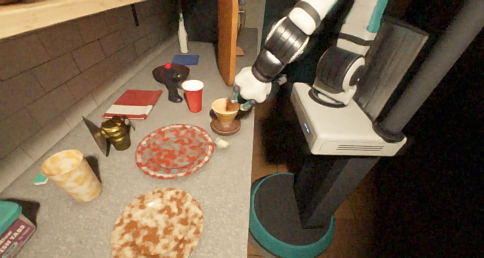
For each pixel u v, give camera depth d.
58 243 0.379
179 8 1.072
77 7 0.338
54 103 0.567
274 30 0.355
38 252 0.364
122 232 0.393
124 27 0.848
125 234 0.391
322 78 0.607
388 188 1.671
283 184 1.315
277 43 0.361
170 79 0.738
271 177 1.352
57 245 0.376
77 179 0.400
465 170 1.910
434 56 0.390
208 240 0.412
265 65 0.405
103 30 0.728
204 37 1.412
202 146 0.603
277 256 1.045
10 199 0.437
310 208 1.022
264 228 1.080
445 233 1.388
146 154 0.559
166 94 0.845
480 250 1.306
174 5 1.344
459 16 0.343
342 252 1.249
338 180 0.779
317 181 0.952
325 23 2.040
